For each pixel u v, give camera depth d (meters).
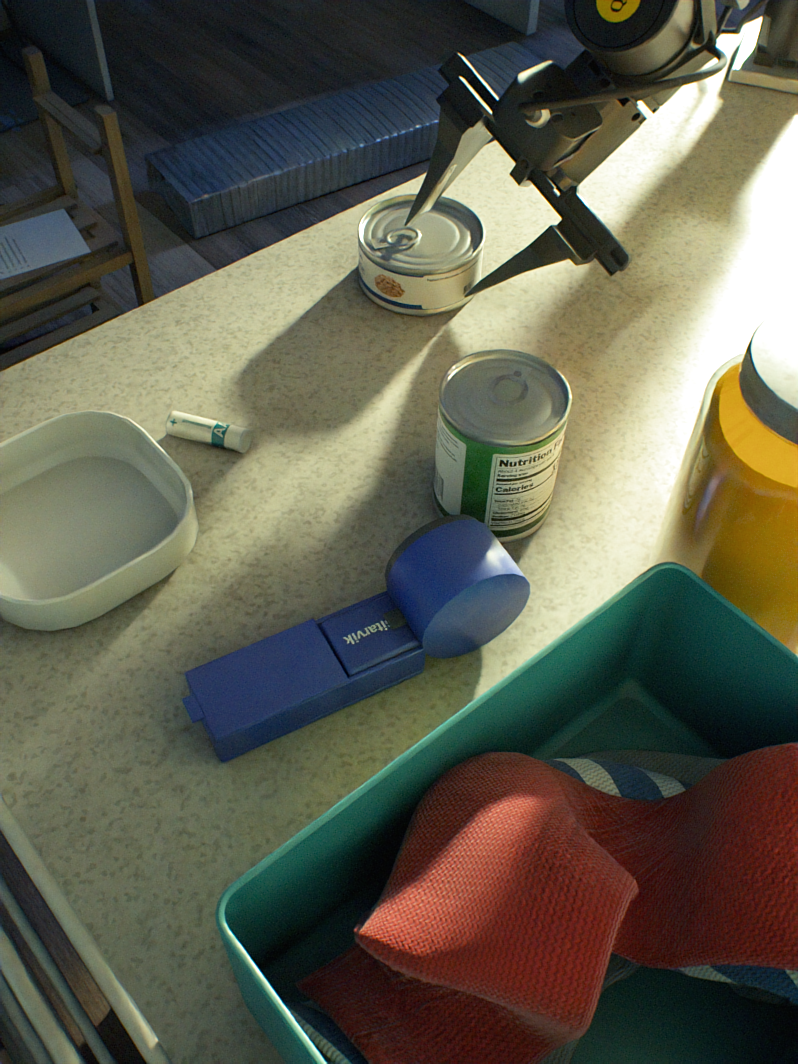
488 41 2.833
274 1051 0.418
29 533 0.577
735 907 0.375
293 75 2.706
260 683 0.493
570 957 0.347
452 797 0.407
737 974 0.375
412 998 0.390
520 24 2.828
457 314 0.702
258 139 2.335
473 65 2.558
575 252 0.641
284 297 0.711
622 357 0.678
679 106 0.872
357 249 0.745
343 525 0.587
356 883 0.443
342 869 0.419
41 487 0.598
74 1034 1.272
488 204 0.781
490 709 0.416
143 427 0.633
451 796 0.407
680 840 0.417
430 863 0.384
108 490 0.597
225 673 0.496
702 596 0.445
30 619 0.527
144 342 0.680
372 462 0.617
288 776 0.492
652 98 0.615
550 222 0.768
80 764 0.494
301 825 0.477
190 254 2.233
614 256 0.662
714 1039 0.420
